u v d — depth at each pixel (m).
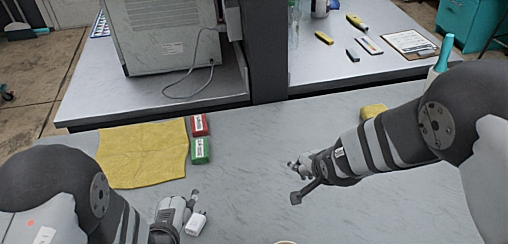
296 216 0.849
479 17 2.829
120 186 0.949
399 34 1.454
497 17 2.857
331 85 1.263
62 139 1.123
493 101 0.256
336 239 0.798
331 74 1.273
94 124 1.199
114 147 1.072
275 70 1.140
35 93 2.988
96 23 1.733
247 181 0.941
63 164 0.290
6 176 0.278
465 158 0.276
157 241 0.595
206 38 1.279
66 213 0.272
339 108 1.154
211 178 0.958
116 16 1.182
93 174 0.305
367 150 0.419
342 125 1.089
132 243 0.422
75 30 3.904
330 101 1.185
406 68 1.273
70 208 0.276
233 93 1.223
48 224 0.260
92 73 1.382
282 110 1.165
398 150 0.364
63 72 3.225
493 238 0.262
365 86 1.291
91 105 1.219
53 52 3.538
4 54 3.570
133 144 1.077
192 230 0.815
